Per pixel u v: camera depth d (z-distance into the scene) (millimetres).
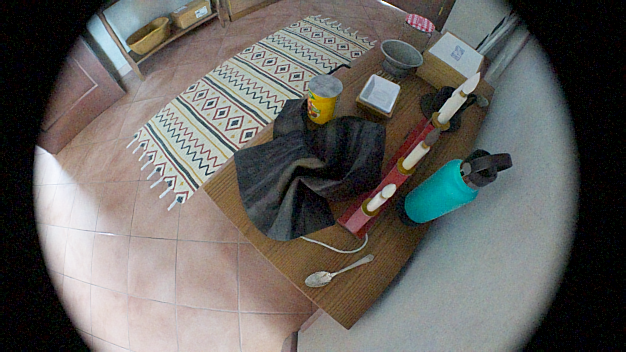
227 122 1133
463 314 193
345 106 573
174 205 968
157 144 1082
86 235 875
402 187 475
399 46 595
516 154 312
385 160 518
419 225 437
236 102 1184
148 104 1198
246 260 896
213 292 838
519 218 211
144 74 1315
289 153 444
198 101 1190
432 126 319
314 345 520
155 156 1055
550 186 177
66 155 1057
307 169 419
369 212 384
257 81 1246
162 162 1042
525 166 261
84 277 788
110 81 1060
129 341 702
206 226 940
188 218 949
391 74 615
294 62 1316
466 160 255
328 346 445
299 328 800
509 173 304
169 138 1096
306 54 1350
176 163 1042
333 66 1311
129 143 1090
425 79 627
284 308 830
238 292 845
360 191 442
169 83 1263
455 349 159
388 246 446
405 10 1704
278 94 1208
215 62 1328
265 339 776
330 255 438
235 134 1107
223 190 481
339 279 421
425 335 222
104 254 850
